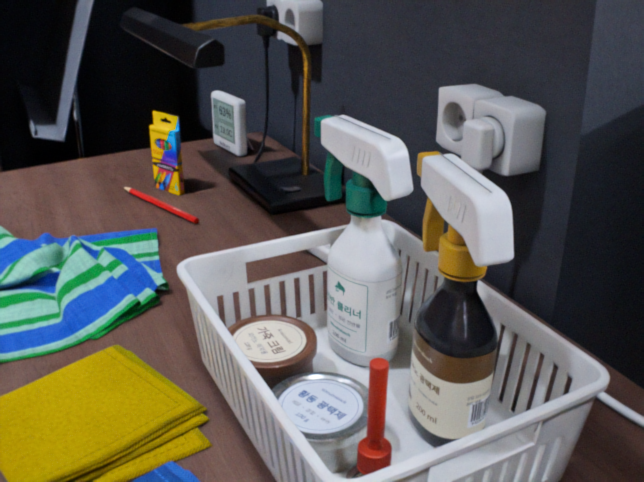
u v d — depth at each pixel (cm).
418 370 46.9
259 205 88.7
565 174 58.9
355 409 46.3
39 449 45.9
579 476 44.9
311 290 68.7
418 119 77.8
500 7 61.7
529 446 39.7
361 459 38.5
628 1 53.2
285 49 106.6
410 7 74.6
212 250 76.7
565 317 65.2
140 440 47.3
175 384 54.5
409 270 59.4
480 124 59.4
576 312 65.8
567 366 43.7
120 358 56.4
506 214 39.6
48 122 119.8
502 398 53.0
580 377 42.8
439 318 44.4
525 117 58.6
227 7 126.5
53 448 46.0
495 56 63.9
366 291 52.9
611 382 54.6
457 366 43.8
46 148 158.5
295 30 93.3
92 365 55.4
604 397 51.8
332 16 90.9
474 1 64.8
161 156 91.4
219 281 56.4
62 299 62.9
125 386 52.9
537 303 65.6
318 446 43.4
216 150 109.6
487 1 63.2
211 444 48.0
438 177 43.1
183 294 67.8
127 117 165.1
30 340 59.5
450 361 43.8
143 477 44.1
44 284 68.9
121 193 92.6
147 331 61.6
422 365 46.1
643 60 56.7
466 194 40.1
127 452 46.2
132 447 46.7
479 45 65.6
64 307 62.2
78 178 98.2
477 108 62.2
